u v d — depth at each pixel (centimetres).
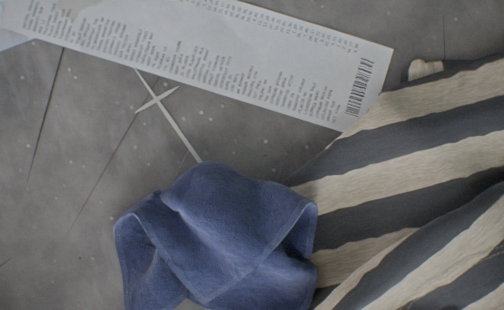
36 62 71.1
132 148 70.8
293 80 71.0
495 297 68.6
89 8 71.1
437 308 69.4
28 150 70.9
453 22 71.2
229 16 71.2
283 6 71.2
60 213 70.6
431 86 69.9
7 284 70.4
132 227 69.9
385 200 69.6
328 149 69.5
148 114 71.0
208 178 68.0
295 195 67.9
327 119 70.9
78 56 71.1
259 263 67.2
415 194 69.0
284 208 67.5
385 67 71.0
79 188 70.7
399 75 71.0
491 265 68.2
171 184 69.0
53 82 71.0
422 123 68.4
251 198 68.3
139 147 70.8
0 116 71.0
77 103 71.0
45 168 70.8
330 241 70.1
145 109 71.0
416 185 68.9
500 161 69.4
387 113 68.8
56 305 70.4
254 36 71.1
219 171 68.5
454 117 68.6
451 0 71.2
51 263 70.5
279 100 70.9
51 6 71.1
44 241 70.6
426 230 67.5
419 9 71.2
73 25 71.1
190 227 68.5
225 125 70.9
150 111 71.0
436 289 68.9
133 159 70.8
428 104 69.4
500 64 69.6
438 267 68.1
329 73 71.0
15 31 71.1
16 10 71.1
